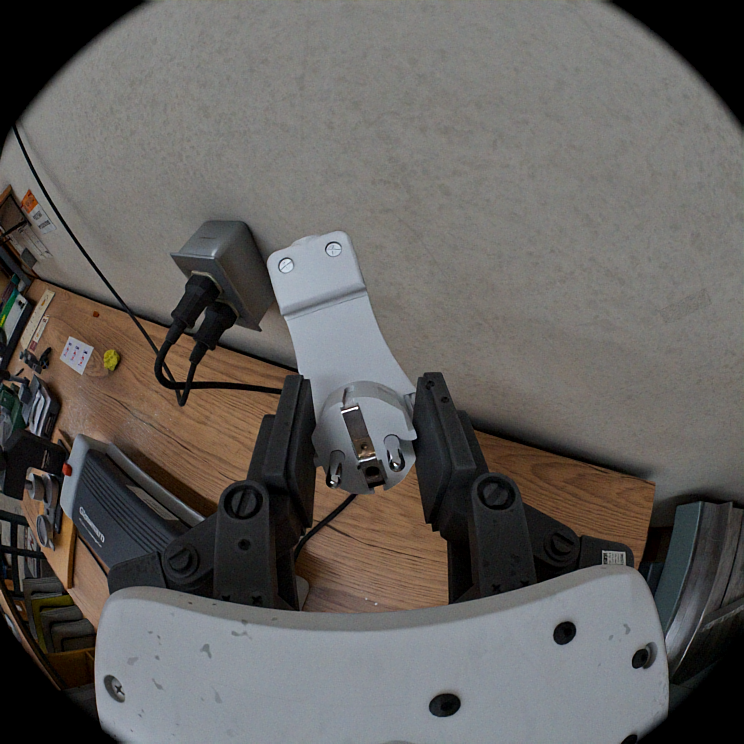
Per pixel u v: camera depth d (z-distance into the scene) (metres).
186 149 0.141
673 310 0.125
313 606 0.318
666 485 0.387
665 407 0.209
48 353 0.520
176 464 0.400
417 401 0.099
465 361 0.295
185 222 0.225
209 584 0.051
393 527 0.360
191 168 0.160
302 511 0.075
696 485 0.328
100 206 0.214
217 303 0.245
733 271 0.068
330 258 0.101
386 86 0.090
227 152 0.144
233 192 0.180
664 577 0.315
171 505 0.329
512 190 0.123
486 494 0.063
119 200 0.202
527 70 0.060
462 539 0.069
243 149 0.141
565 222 0.124
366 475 0.099
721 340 0.109
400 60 0.075
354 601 0.321
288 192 0.172
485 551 0.051
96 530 0.261
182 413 0.434
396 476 0.099
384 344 0.114
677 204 0.071
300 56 0.077
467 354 0.282
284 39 0.066
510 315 0.211
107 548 0.252
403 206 0.159
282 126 0.122
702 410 0.176
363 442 0.098
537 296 0.182
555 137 0.085
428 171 0.132
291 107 0.109
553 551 0.053
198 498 0.379
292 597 0.060
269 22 0.054
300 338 0.111
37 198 0.186
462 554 0.071
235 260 0.215
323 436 0.094
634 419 0.254
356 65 0.081
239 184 0.171
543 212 0.126
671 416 0.214
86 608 0.260
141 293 0.442
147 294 0.436
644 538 0.305
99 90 0.060
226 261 0.205
